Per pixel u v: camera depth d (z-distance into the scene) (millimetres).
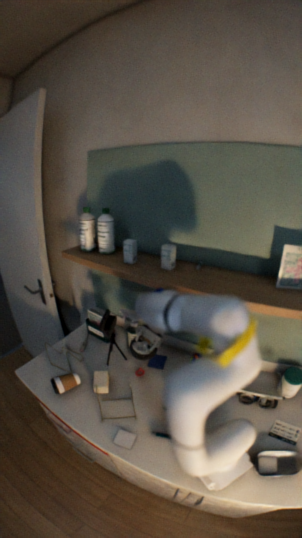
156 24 619
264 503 176
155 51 651
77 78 839
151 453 372
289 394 527
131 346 623
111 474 625
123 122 771
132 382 646
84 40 782
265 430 424
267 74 517
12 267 1140
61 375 616
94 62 779
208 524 311
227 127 614
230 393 241
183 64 622
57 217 1061
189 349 821
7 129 908
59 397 516
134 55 690
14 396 988
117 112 775
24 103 782
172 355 804
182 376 244
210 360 270
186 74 627
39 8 512
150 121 722
